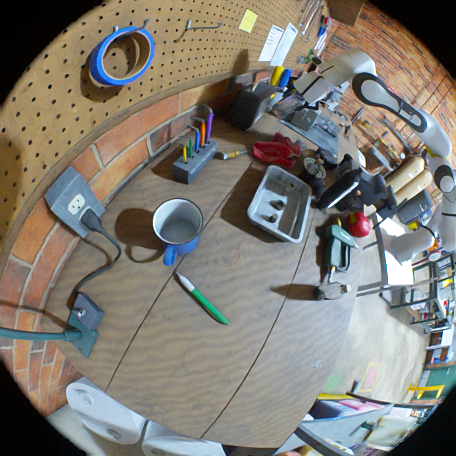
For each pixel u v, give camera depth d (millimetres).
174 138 435
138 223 332
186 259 331
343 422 337
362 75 200
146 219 340
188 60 216
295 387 265
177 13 82
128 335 241
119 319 248
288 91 434
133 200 348
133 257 303
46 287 190
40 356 127
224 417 207
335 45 1062
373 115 1731
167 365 238
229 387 245
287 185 426
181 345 263
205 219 375
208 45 210
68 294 224
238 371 264
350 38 785
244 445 166
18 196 77
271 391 254
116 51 86
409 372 1144
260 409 229
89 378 162
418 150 1524
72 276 242
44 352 151
